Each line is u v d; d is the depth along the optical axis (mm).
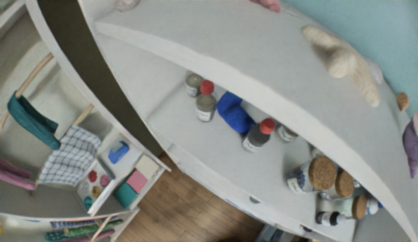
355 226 229
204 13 118
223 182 619
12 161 154
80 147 394
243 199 584
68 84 325
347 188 218
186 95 440
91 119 490
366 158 53
